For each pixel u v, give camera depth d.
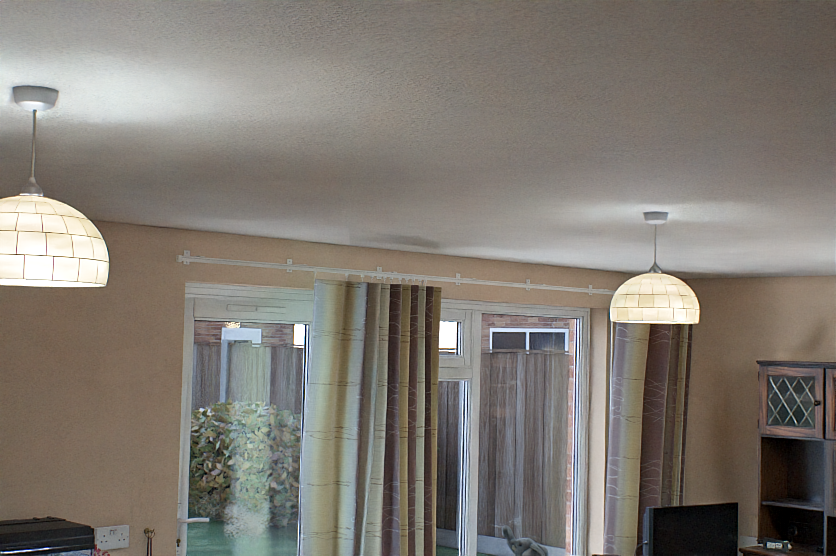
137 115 2.745
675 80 2.264
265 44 2.067
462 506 6.936
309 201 4.307
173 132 2.956
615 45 2.017
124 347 5.259
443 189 3.895
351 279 6.158
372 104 2.556
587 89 2.360
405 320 6.130
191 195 4.215
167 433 5.398
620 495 7.450
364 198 4.182
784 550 7.193
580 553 7.583
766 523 7.436
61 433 5.048
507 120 2.698
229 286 5.794
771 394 7.367
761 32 1.914
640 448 7.503
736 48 2.017
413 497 6.109
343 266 6.124
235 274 5.668
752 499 7.802
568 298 7.345
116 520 5.215
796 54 2.048
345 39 2.020
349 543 5.906
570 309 7.552
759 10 1.792
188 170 3.604
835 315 7.489
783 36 1.934
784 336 7.712
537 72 2.226
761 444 7.415
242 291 5.855
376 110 2.620
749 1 1.748
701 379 8.102
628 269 7.420
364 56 2.135
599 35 1.955
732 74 2.205
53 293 5.036
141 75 2.331
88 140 3.105
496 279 6.906
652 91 2.364
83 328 5.127
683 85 2.304
